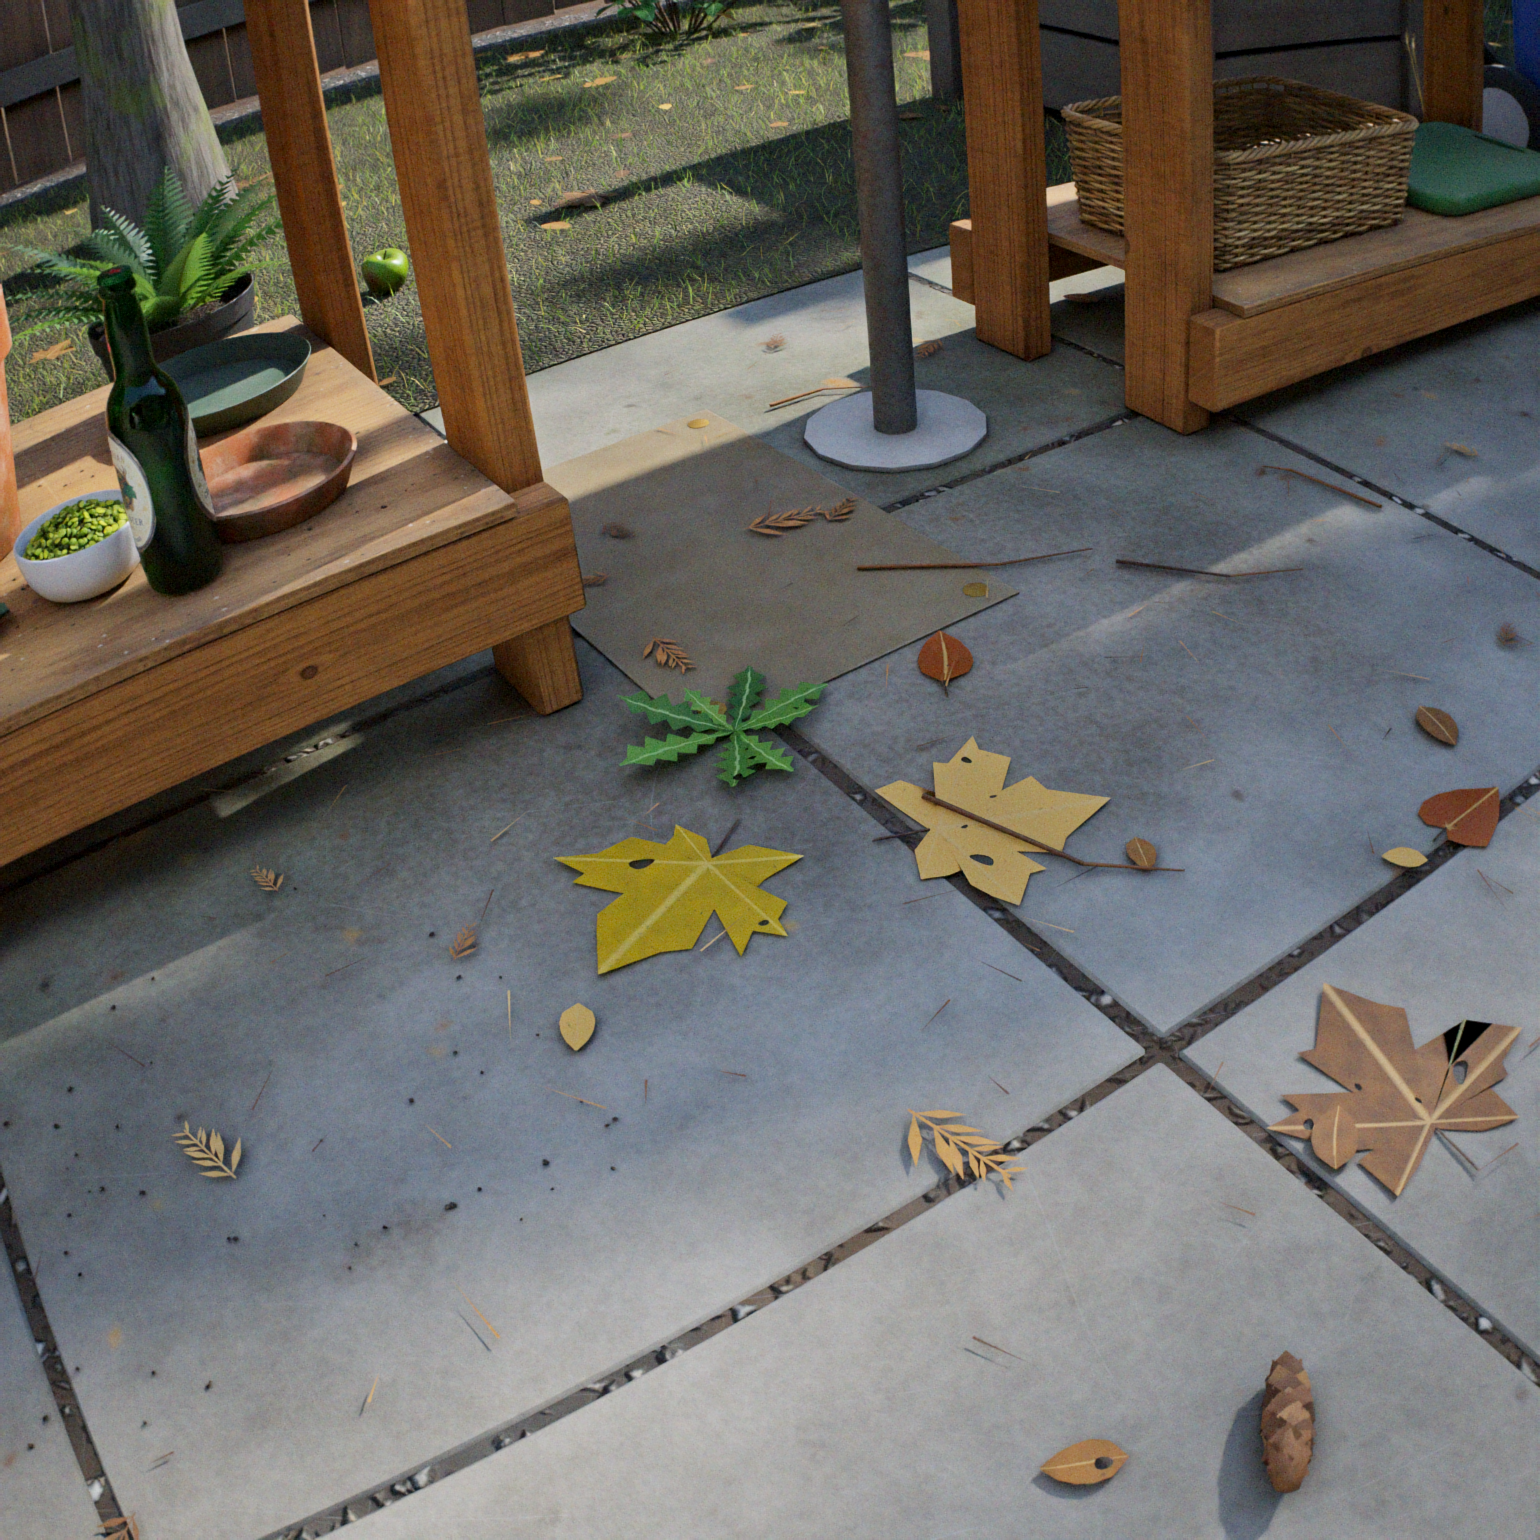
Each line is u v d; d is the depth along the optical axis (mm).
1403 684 1115
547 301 1892
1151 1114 827
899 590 1266
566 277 1959
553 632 1136
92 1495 666
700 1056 892
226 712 971
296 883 1043
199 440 1174
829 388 1586
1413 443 1426
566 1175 830
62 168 3343
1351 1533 609
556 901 1008
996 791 1057
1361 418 1474
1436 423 1460
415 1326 754
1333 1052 843
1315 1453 647
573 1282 773
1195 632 1190
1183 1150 805
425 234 974
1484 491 1344
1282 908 943
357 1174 838
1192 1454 659
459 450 1088
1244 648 1168
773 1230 791
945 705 1141
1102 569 1273
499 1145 850
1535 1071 812
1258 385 1419
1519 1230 728
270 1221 812
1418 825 990
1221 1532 622
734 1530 652
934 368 1621
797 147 2381
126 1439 694
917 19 3274
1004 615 1229
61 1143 862
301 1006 948
